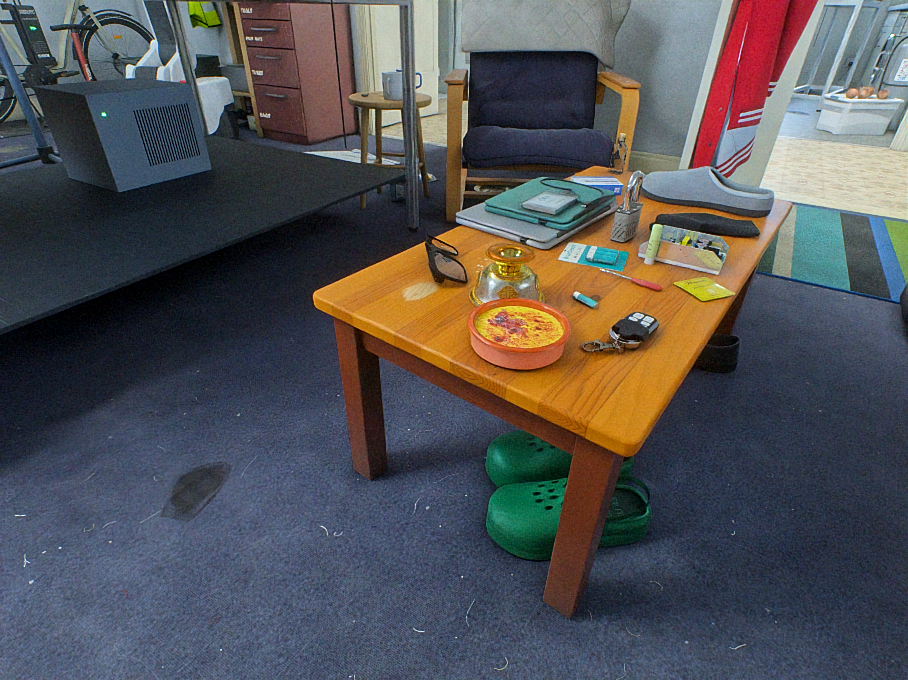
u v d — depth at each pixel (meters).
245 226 1.412
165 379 1.192
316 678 0.666
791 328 1.449
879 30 5.845
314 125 3.250
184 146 1.785
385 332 0.674
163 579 0.776
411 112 1.767
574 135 1.844
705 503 0.919
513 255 0.733
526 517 0.794
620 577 0.794
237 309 1.475
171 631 0.712
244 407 1.114
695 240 0.900
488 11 2.123
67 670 0.667
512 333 0.617
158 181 1.743
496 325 0.633
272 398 1.142
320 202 1.601
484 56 2.206
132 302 1.497
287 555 0.814
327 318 1.443
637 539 0.841
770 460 1.012
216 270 1.691
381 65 3.600
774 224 1.047
